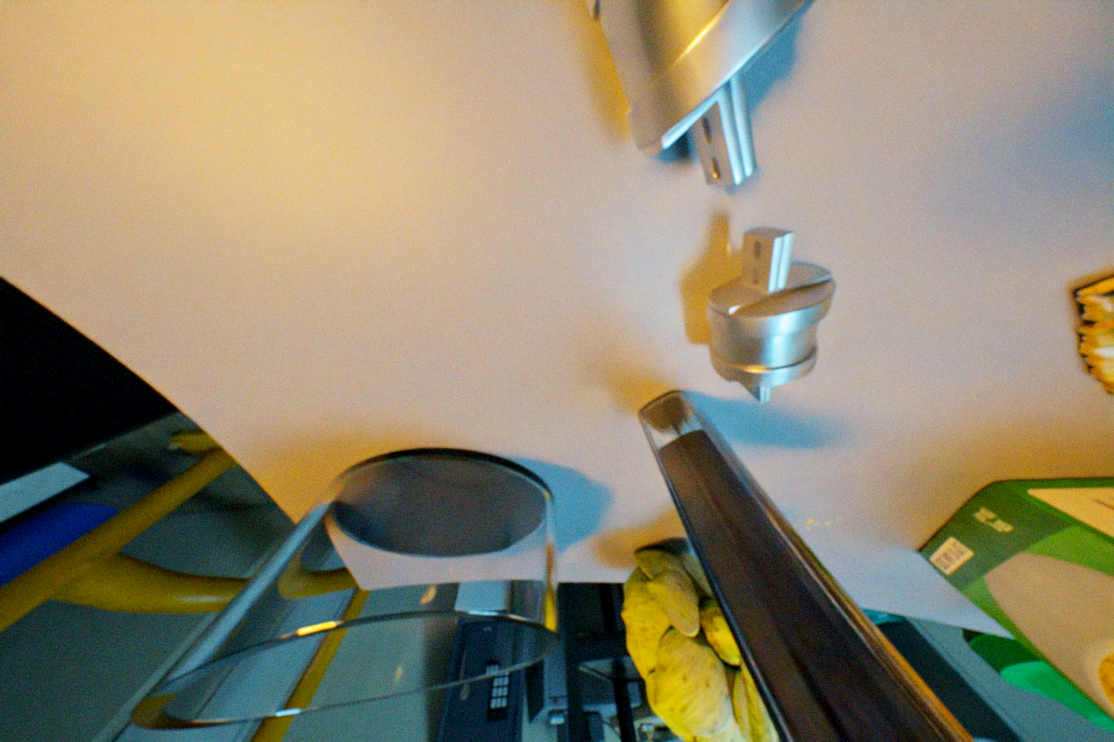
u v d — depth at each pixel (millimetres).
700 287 95
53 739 1053
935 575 269
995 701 1194
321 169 72
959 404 138
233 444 131
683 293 96
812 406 137
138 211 78
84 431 173
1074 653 191
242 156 71
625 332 105
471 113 66
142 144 71
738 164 58
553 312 98
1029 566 183
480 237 82
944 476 175
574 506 193
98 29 63
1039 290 105
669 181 76
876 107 72
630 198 78
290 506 166
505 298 94
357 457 144
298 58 62
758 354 83
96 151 72
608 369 116
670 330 106
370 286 89
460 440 141
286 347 102
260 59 63
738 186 78
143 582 1007
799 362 82
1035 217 91
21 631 1204
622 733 1179
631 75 51
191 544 1371
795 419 143
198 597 1099
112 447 1156
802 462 167
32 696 1107
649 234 84
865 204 84
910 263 95
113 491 1307
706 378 122
